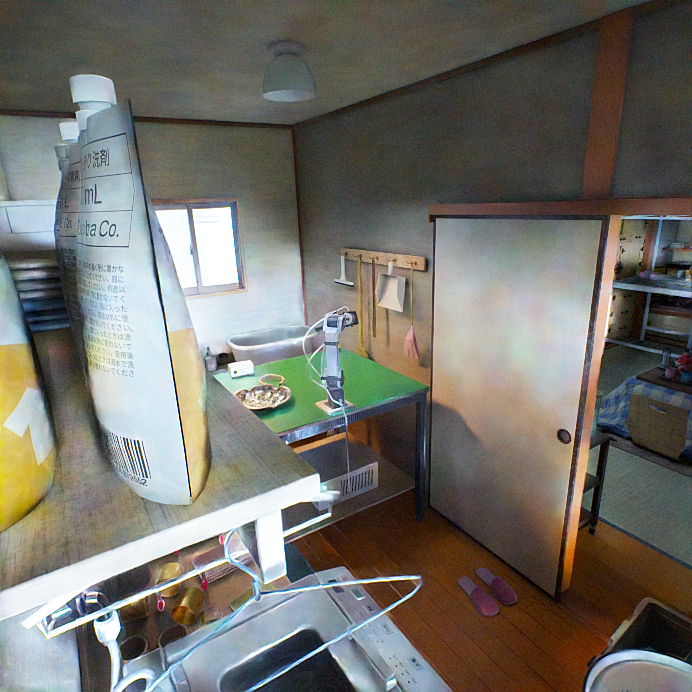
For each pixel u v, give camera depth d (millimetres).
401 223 2681
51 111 2702
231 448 383
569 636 2030
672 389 3528
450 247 2324
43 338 742
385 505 2948
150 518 300
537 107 1847
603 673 1168
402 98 2475
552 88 1781
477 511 2538
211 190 3301
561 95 1757
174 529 291
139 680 925
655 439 3322
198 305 3448
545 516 2150
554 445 2032
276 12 1431
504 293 2099
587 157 1701
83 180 288
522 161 1949
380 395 2436
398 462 3197
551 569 2181
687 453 3254
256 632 1024
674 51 1436
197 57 1831
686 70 1420
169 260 274
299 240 3757
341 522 2807
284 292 3797
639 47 1512
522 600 2219
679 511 2789
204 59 1859
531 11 1501
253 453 374
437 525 2749
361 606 1095
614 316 5746
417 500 2760
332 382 2251
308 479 339
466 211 2173
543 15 1538
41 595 258
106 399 296
